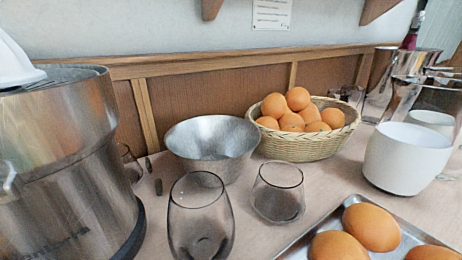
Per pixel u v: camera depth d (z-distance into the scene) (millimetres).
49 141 138
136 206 272
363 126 620
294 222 306
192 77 479
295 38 634
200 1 428
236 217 314
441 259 219
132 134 450
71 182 170
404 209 328
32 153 133
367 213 274
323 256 231
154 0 380
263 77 613
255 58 546
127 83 404
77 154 159
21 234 157
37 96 126
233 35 504
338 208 313
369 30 874
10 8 285
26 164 132
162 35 411
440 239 281
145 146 479
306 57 668
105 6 343
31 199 152
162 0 387
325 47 678
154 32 401
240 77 562
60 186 164
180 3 407
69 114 146
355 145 515
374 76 757
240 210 326
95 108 167
